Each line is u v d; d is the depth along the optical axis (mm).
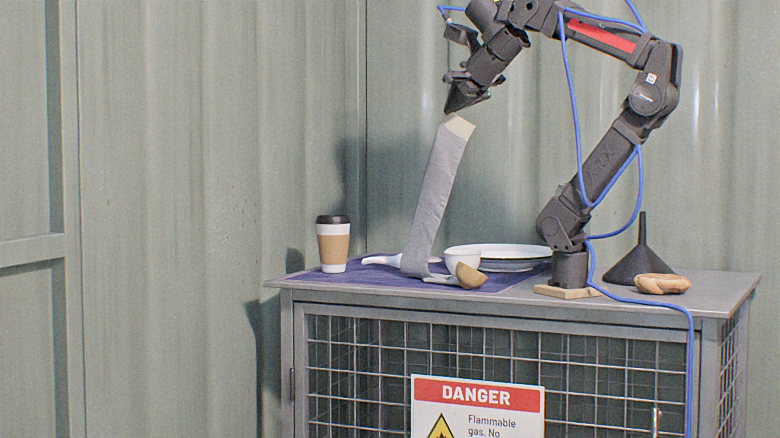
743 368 2243
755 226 2273
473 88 2021
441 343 2501
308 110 2450
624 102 1874
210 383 2138
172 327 1979
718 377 1962
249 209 2199
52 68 1653
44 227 1667
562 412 2461
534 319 1969
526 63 2450
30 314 1646
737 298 1937
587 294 1943
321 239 2216
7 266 1563
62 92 1652
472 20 2007
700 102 2299
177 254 1985
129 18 1835
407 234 2567
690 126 2306
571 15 1910
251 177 2202
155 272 1957
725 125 2300
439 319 2035
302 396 2157
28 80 1624
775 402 2286
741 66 2257
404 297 2058
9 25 1584
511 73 2454
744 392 2246
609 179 1917
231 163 2134
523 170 2472
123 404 1860
